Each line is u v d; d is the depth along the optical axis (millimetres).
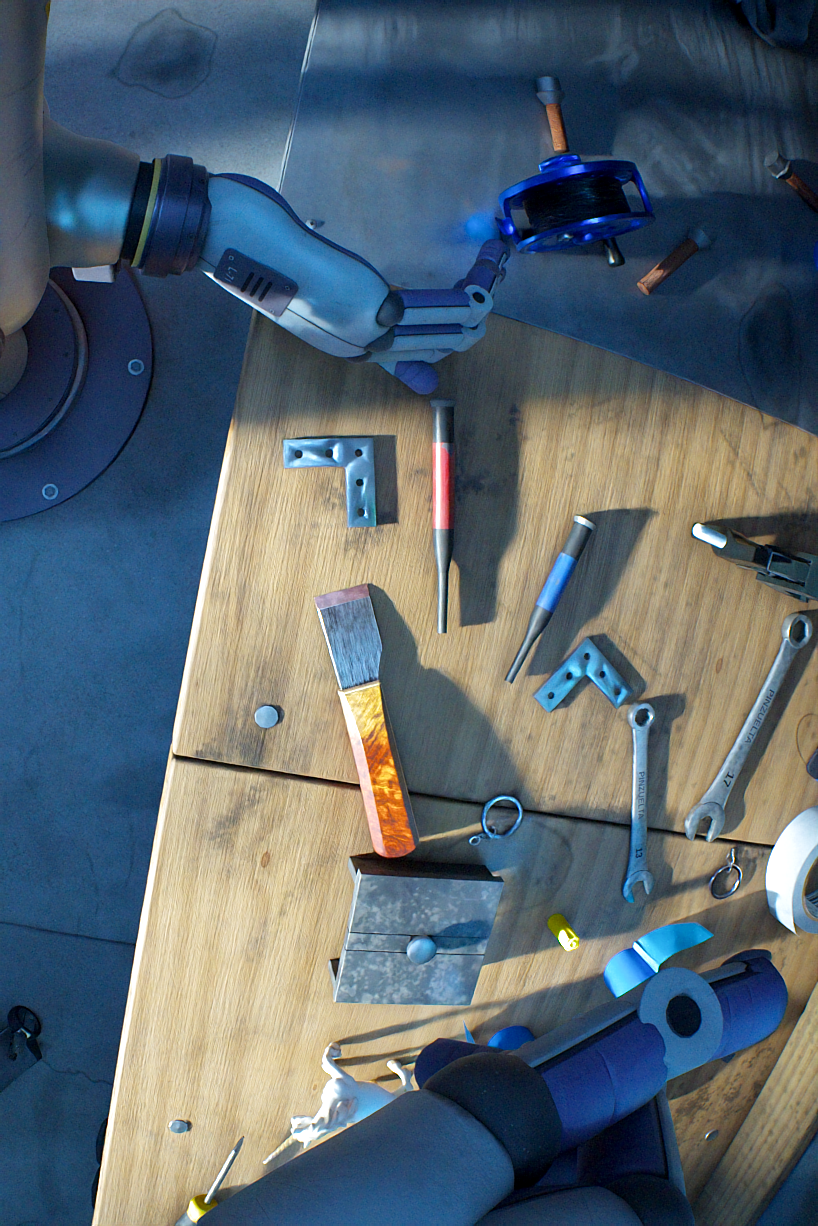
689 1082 746
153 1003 679
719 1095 757
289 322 414
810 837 635
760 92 483
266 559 585
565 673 613
